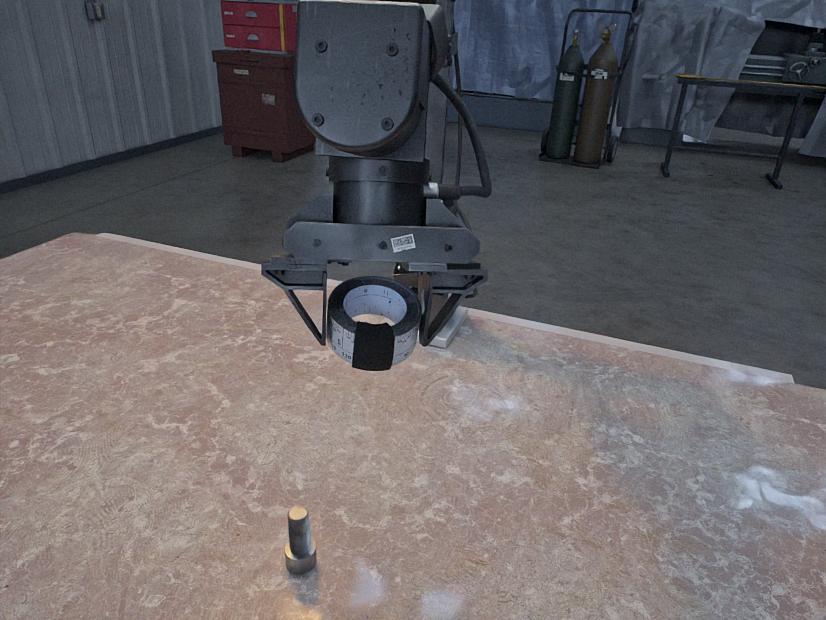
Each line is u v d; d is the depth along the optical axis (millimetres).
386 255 343
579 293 3012
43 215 3689
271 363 897
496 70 6606
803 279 3293
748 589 580
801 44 6102
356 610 543
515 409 821
